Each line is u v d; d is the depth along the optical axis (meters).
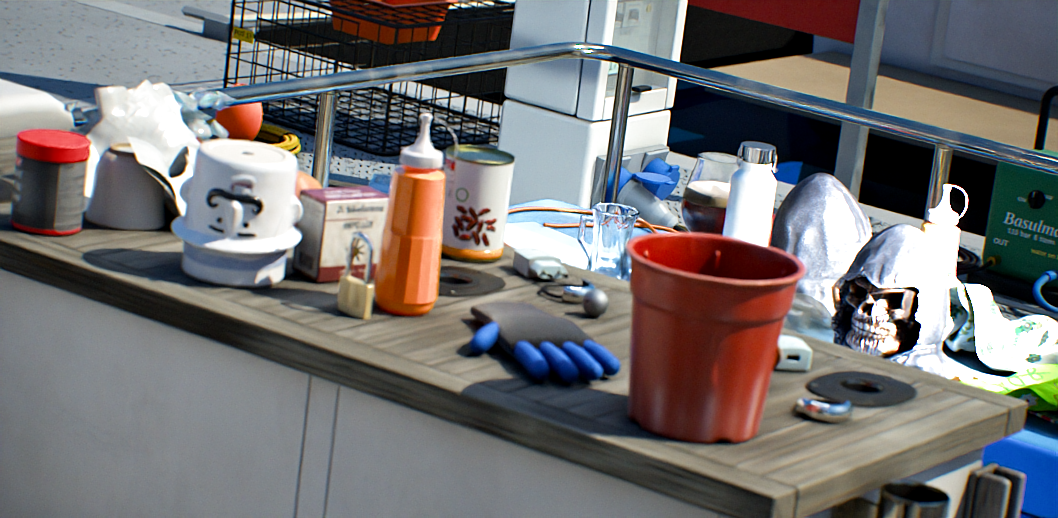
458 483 2.930
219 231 3.127
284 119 7.692
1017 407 3.091
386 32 7.708
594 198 5.489
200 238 3.132
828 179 4.284
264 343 3.026
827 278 4.273
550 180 5.504
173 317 3.090
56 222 3.242
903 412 3.017
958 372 4.092
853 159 7.407
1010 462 3.840
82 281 3.154
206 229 3.134
